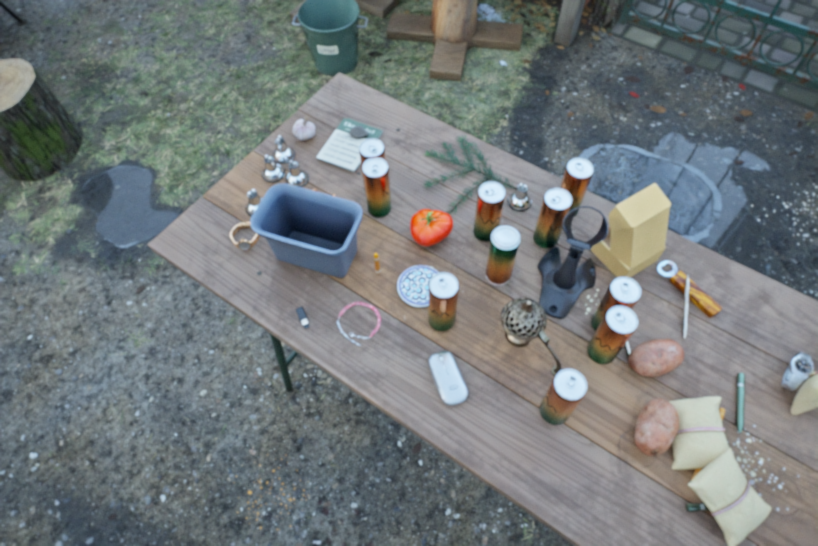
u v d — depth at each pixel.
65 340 2.025
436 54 2.709
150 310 2.080
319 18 2.686
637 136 2.471
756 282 1.216
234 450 1.809
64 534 1.692
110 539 1.678
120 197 2.361
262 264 1.269
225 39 2.883
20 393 1.925
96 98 2.678
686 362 1.126
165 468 1.785
